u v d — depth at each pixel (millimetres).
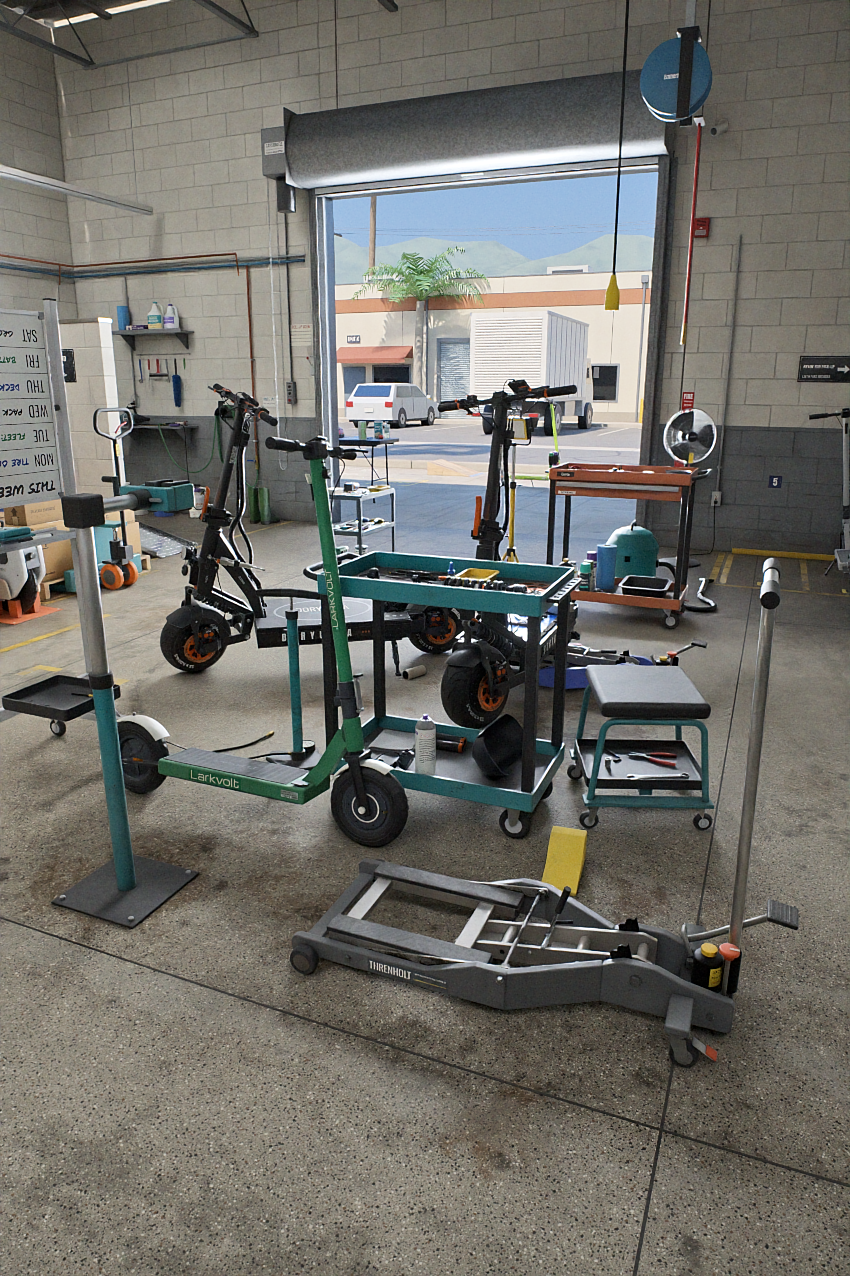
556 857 2356
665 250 6618
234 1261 1295
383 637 2916
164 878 2324
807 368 6462
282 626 3886
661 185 6399
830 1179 1430
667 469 4924
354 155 6918
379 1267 1288
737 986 1769
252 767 2647
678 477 4489
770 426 6678
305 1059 1704
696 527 7109
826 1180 1429
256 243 7957
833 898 2246
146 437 9058
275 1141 1512
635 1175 1445
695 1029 1784
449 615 4229
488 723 3316
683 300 6674
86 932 2099
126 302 8663
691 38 3814
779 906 1814
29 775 2954
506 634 3323
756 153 6202
